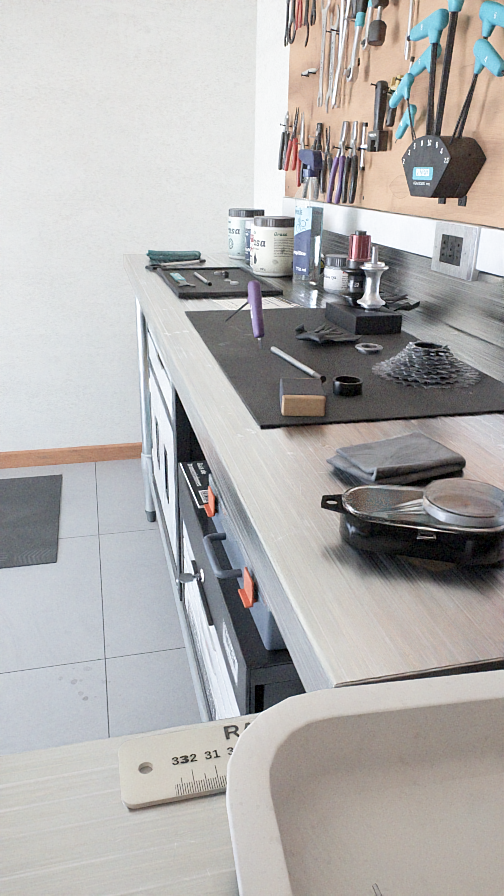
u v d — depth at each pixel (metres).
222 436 0.651
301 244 1.471
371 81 1.393
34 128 2.242
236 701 0.851
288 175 1.996
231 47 2.292
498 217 1.000
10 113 2.210
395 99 1.174
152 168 2.373
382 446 0.602
